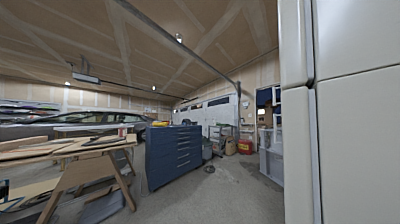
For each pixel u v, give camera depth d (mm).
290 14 242
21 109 2486
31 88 2683
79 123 1782
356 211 165
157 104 5369
